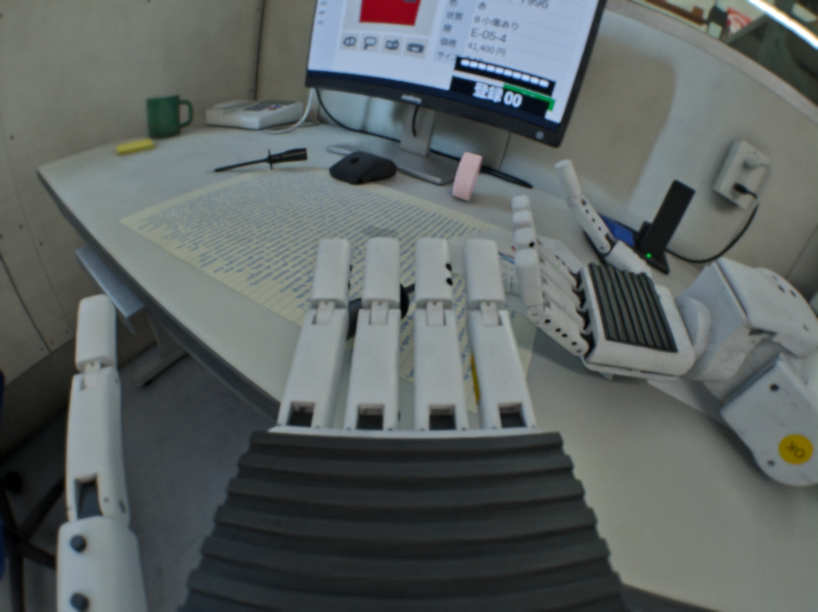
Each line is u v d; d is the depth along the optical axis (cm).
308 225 31.6
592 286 21.1
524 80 41.7
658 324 18.5
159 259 23.0
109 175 36.0
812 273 41.4
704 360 18.0
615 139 55.1
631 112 50.6
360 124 80.2
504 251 35.7
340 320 11.5
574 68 37.3
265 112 67.3
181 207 30.5
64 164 39.1
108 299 9.3
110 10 36.3
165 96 54.0
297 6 66.9
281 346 19.1
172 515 60.9
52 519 45.5
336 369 10.4
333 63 53.2
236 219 30.2
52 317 58.8
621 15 40.6
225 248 25.9
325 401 9.2
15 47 22.6
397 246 12.9
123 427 73.0
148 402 81.8
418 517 5.4
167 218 28.3
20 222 42.6
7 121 29.8
